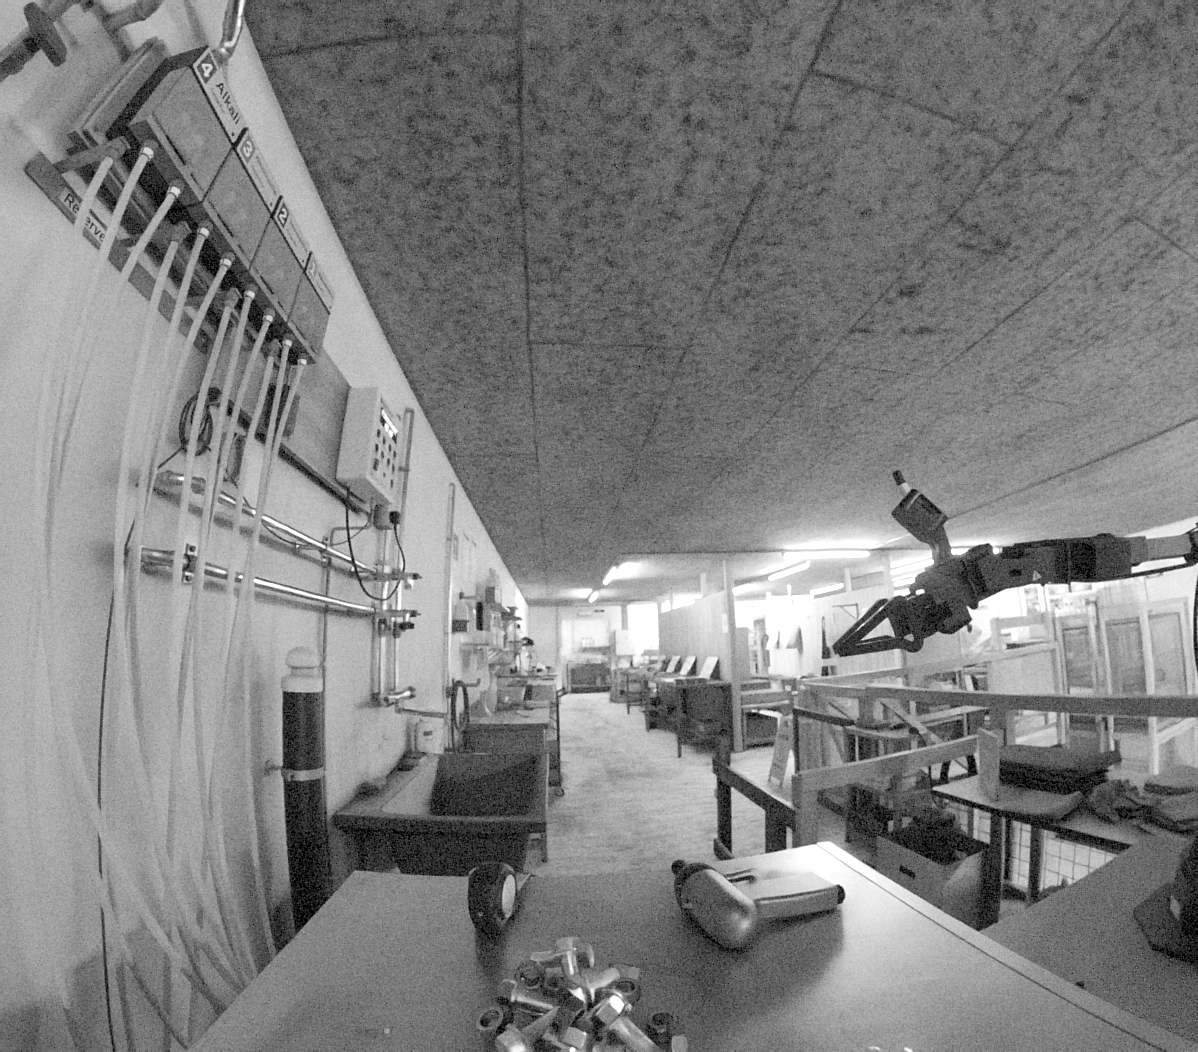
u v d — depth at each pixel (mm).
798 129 800
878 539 4990
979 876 1364
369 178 889
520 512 3616
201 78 355
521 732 2766
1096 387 1653
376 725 1389
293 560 941
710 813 3343
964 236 1015
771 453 2587
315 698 811
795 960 340
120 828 403
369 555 1406
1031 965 242
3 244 248
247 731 595
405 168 879
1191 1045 91
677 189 981
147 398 503
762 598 11551
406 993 304
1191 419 1795
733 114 782
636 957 373
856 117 750
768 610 9765
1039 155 721
